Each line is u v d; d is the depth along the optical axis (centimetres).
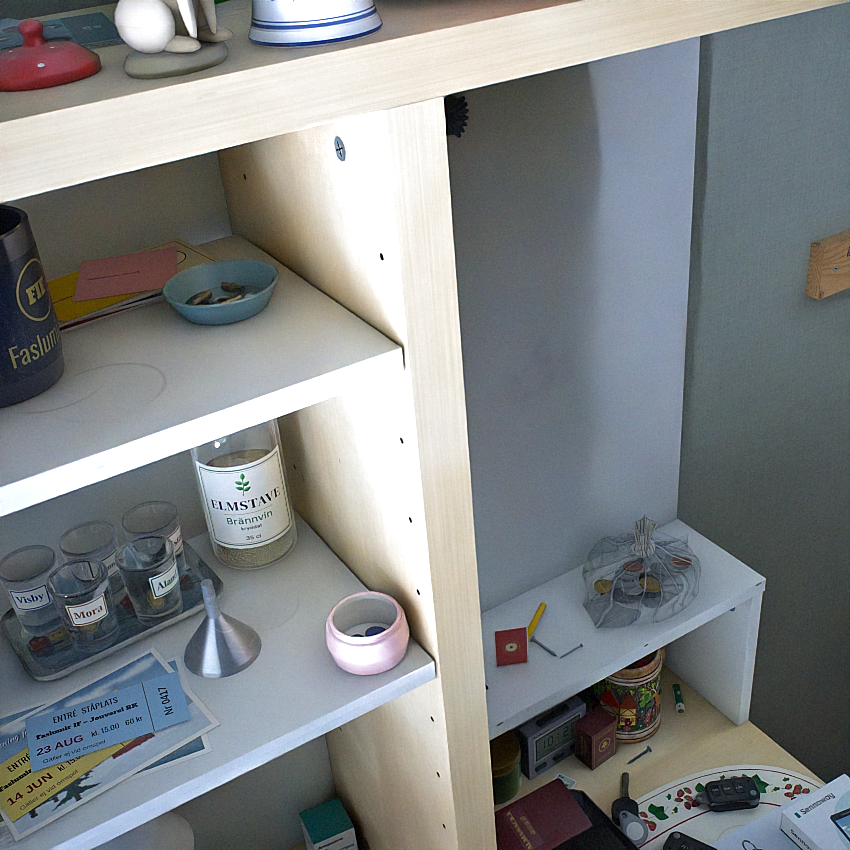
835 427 149.2
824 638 173.2
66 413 60.9
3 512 55.4
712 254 121.3
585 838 113.4
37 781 70.9
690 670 135.0
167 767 71.3
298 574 87.9
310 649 80.1
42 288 61.6
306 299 71.7
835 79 120.1
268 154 73.3
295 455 90.9
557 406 110.8
